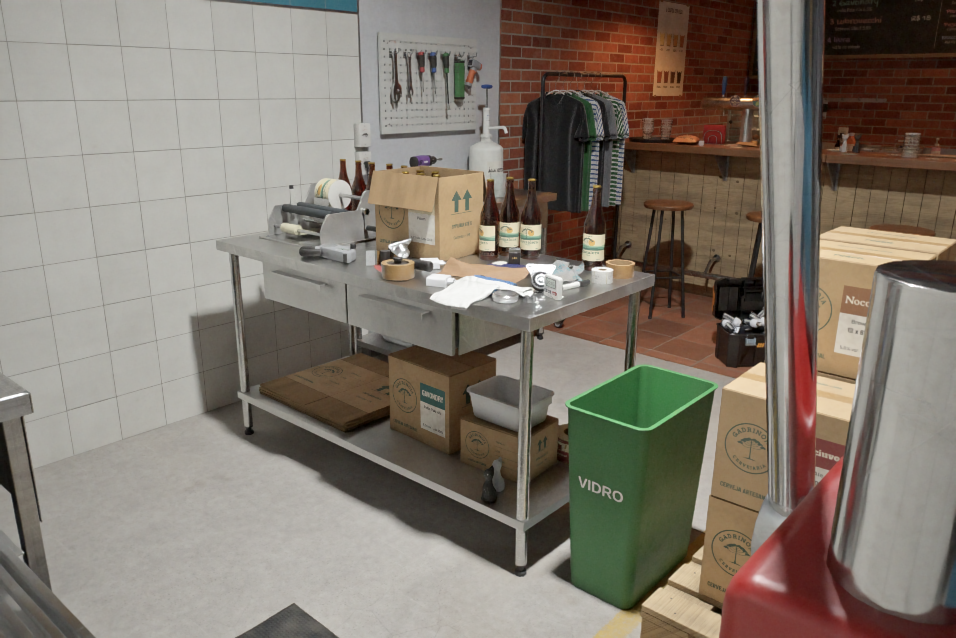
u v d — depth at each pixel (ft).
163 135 10.343
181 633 6.996
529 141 15.893
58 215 9.543
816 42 0.578
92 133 9.652
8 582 3.289
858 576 0.539
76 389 10.145
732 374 13.438
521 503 7.598
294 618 7.182
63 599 7.441
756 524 0.863
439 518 8.890
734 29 22.638
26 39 8.896
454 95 14.230
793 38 0.574
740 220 17.386
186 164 10.671
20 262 9.324
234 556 8.141
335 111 12.397
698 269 18.330
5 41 8.742
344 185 10.502
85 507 9.052
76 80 9.388
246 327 11.945
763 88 0.612
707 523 6.668
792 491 0.825
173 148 10.484
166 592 7.557
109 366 10.420
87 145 9.636
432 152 14.240
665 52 19.872
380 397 10.299
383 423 9.819
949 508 0.492
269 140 11.587
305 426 9.840
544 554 8.226
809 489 0.827
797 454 0.796
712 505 6.597
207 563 8.018
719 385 12.936
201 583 7.697
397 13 12.956
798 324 0.710
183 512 8.965
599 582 7.456
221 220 11.250
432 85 13.756
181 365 11.232
